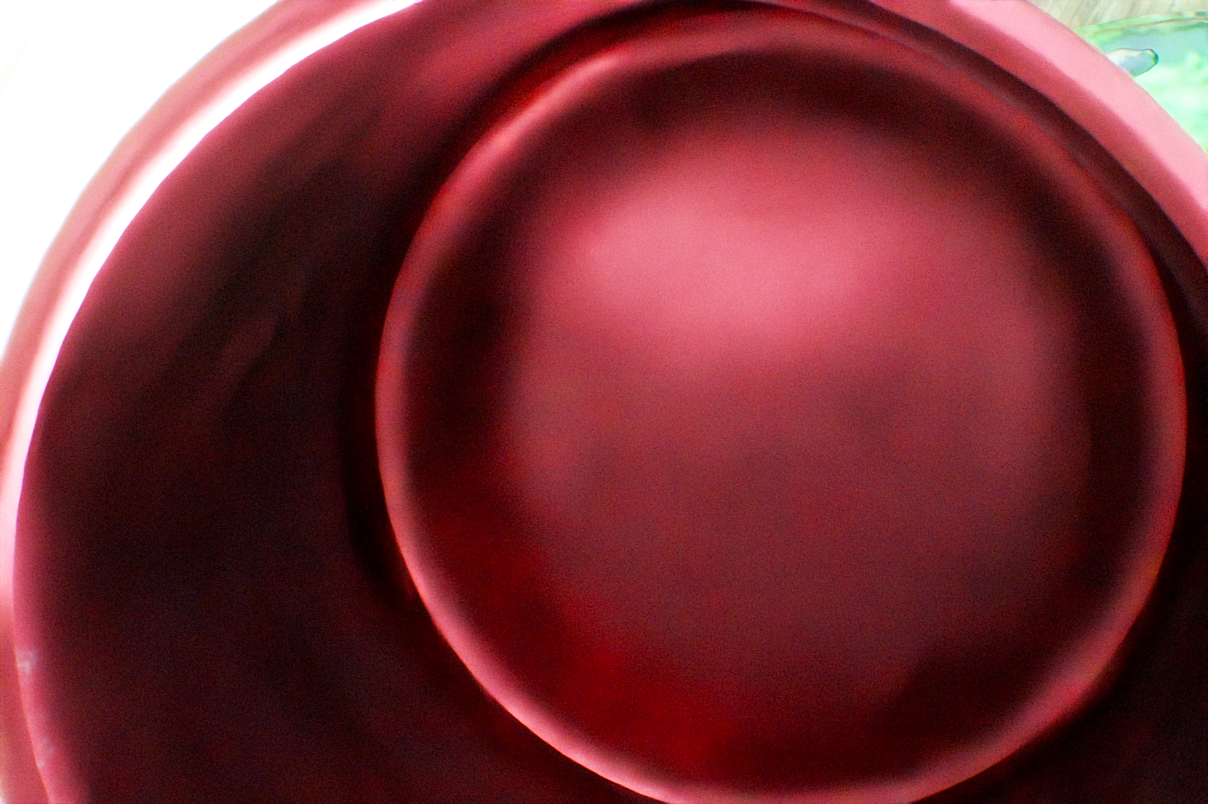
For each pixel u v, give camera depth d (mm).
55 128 418
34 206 419
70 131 419
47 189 419
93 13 416
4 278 420
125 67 419
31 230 420
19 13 412
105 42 418
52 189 420
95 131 420
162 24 420
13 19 412
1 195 417
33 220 420
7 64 413
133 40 419
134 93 421
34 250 421
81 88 418
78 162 420
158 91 422
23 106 415
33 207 419
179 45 422
